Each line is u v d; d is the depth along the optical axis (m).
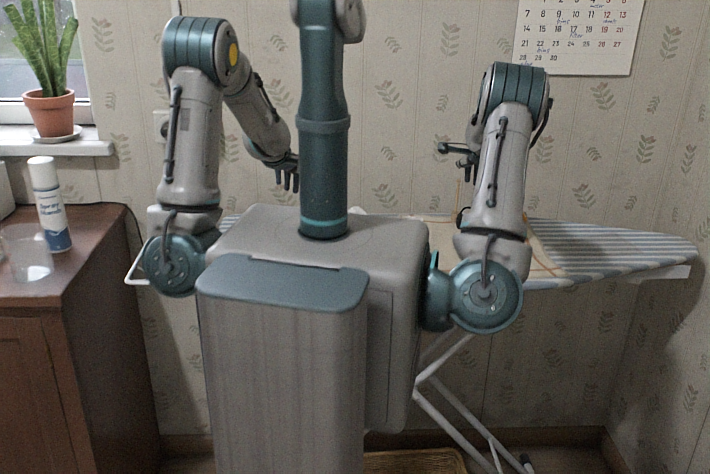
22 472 1.393
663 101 1.547
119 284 1.558
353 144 1.556
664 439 1.654
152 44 1.427
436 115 1.534
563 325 1.833
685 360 1.555
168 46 0.824
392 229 0.808
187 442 1.943
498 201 0.794
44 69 1.433
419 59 1.472
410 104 1.519
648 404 1.736
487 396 1.939
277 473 0.716
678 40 1.483
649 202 1.669
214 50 0.824
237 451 0.715
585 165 1.612
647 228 1.704
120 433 1.560
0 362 1.260
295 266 0.677
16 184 1.559
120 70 1.449
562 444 2.026
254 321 0.628
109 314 1.485
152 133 1.519
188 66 0.827
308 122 0.707
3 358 1.257
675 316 1.599
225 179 1.580
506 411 1.970
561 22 1.441
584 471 1.931
